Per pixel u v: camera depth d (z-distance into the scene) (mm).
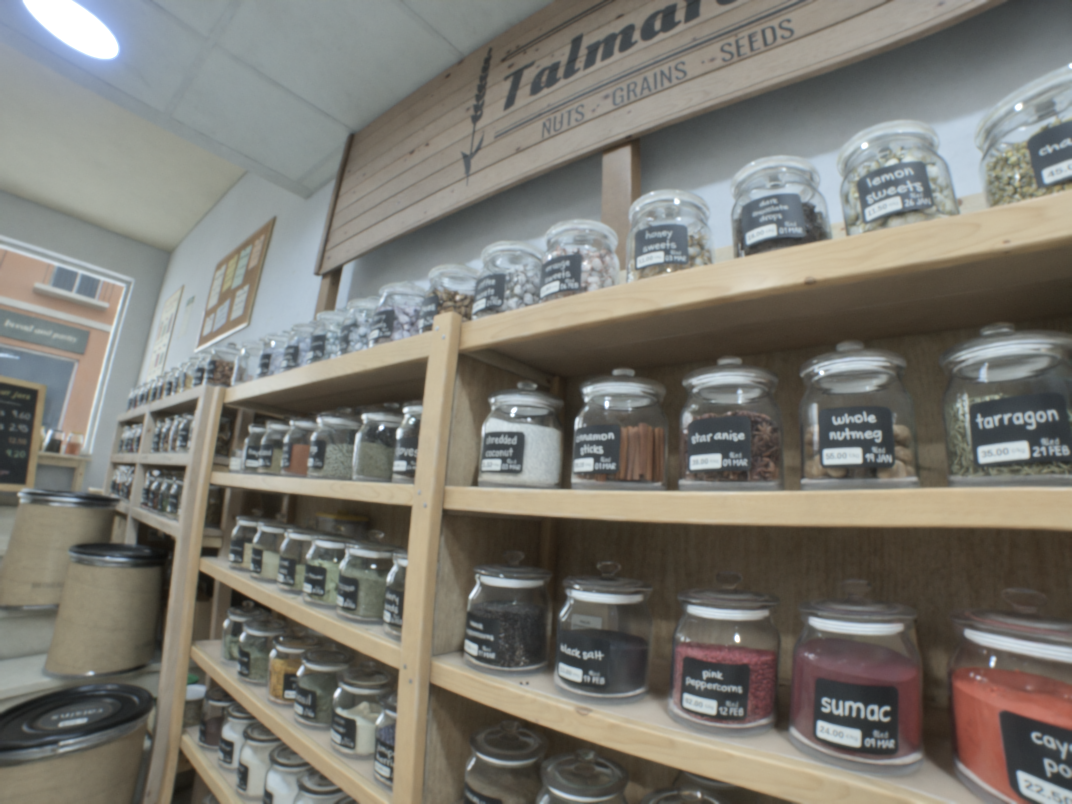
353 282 1768
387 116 1684
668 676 698
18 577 1551
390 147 1599
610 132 1008
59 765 1021
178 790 1457
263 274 2413
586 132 1051
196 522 1368
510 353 911
